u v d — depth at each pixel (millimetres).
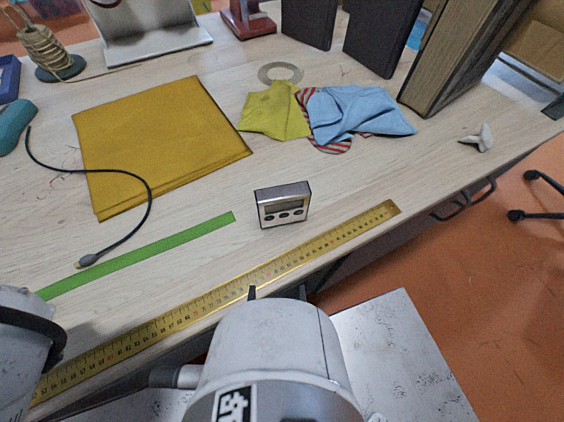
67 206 349
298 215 319
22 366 104
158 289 291
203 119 439
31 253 312
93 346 259
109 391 724
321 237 327
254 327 116
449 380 293
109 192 356
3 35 2409
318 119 417
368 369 299
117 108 448
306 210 311
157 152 397
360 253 599
